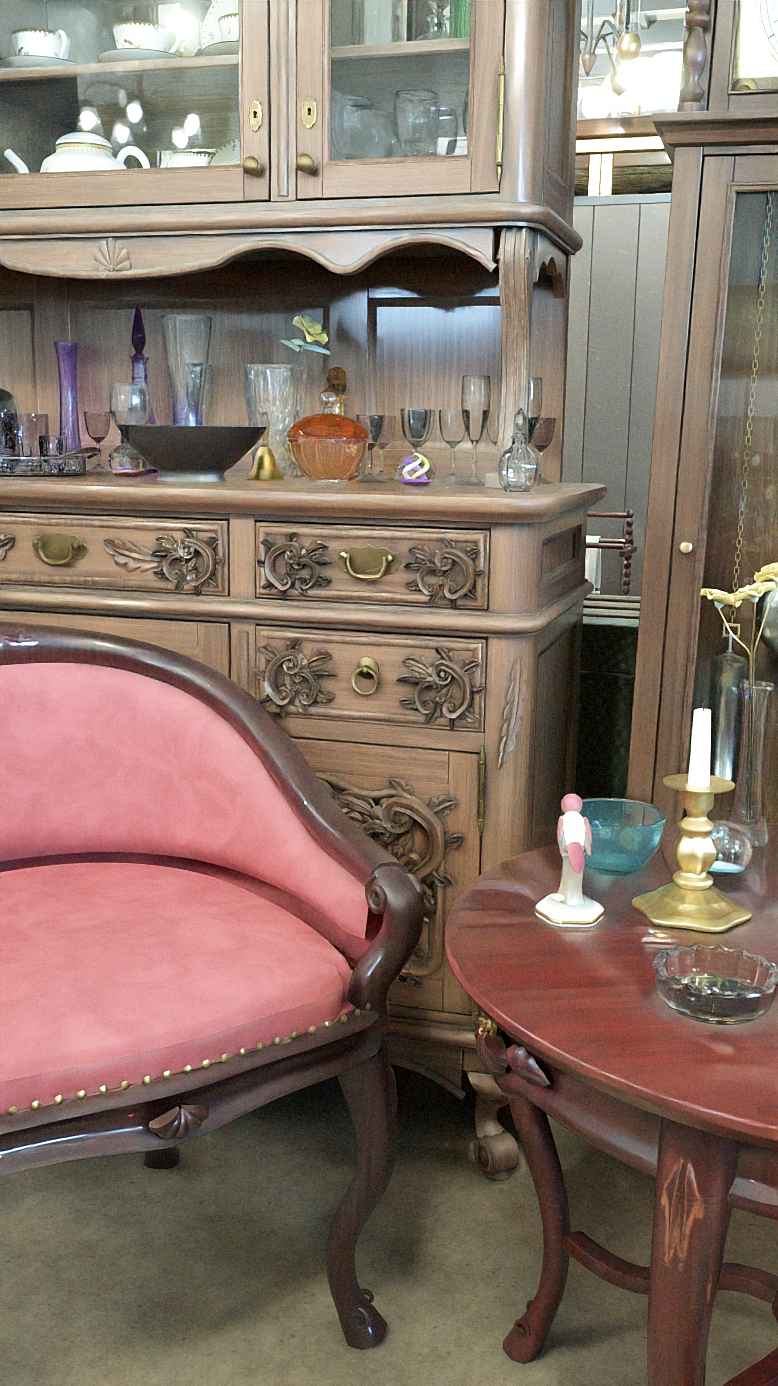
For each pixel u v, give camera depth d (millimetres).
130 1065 1321
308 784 1701
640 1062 1007
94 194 2020
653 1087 979
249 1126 2083
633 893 1377
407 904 1495
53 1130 1297
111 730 1827
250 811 1737
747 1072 995
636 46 4171
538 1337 1554
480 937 1250
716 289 1811
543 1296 1540
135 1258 1750
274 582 1851
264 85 1914
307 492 1799
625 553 4184
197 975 1435
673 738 1941
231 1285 1698
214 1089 1383
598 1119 1082
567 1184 1937
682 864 1302
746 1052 1027
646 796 1969
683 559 1890
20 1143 1282
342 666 1857
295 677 1873
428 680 1812
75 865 1796
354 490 1802
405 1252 1771
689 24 1741
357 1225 1565
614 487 4568
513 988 1137
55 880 1724
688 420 1853
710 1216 992
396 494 1766
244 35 1909
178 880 1736
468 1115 2127
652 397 4477
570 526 2057
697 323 1826
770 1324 1643
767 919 1310
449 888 1873
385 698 1847
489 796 1834
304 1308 1656
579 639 2234
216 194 1965
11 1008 1346
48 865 1891
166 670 1830
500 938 1249
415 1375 1543
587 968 1182
